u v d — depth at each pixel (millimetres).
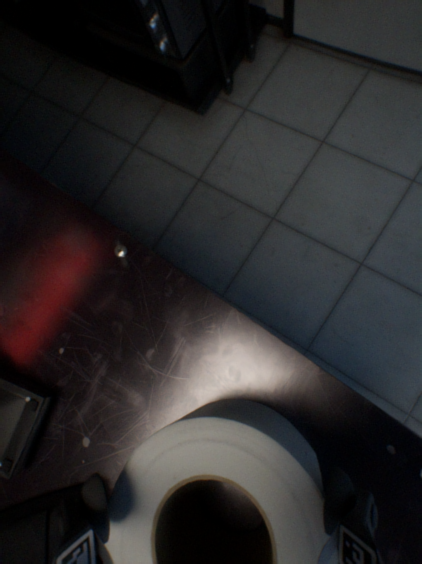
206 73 1209
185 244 1204
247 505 311
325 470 303
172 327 363
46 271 414
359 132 1145
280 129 1214
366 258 1054
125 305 381
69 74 1506
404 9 1009
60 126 1453
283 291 1090
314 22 1171
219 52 1107
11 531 321
